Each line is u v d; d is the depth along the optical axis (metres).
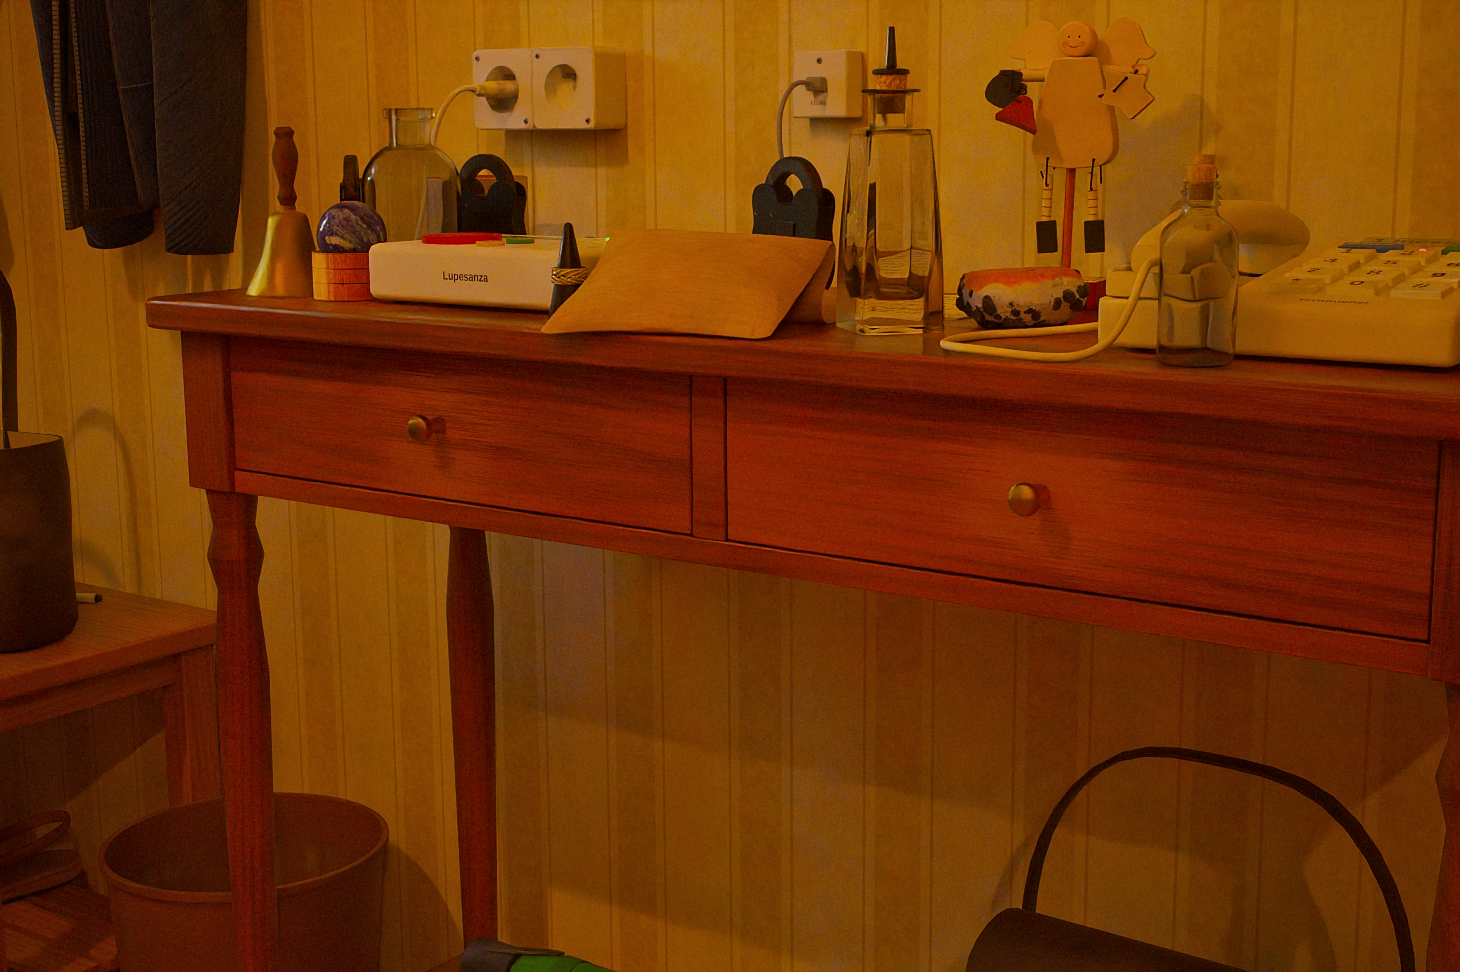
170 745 1.959
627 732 1.727
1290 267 1.101
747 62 1.549
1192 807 1.421
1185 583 1.027
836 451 1.142
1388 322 0.983
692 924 1.717
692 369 1.159
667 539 1.226
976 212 1.451
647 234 1.253
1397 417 0.922
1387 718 1.327
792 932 1.653
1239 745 1.392
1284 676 1.365
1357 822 1.226
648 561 1.684
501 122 1.654
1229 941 1.419
